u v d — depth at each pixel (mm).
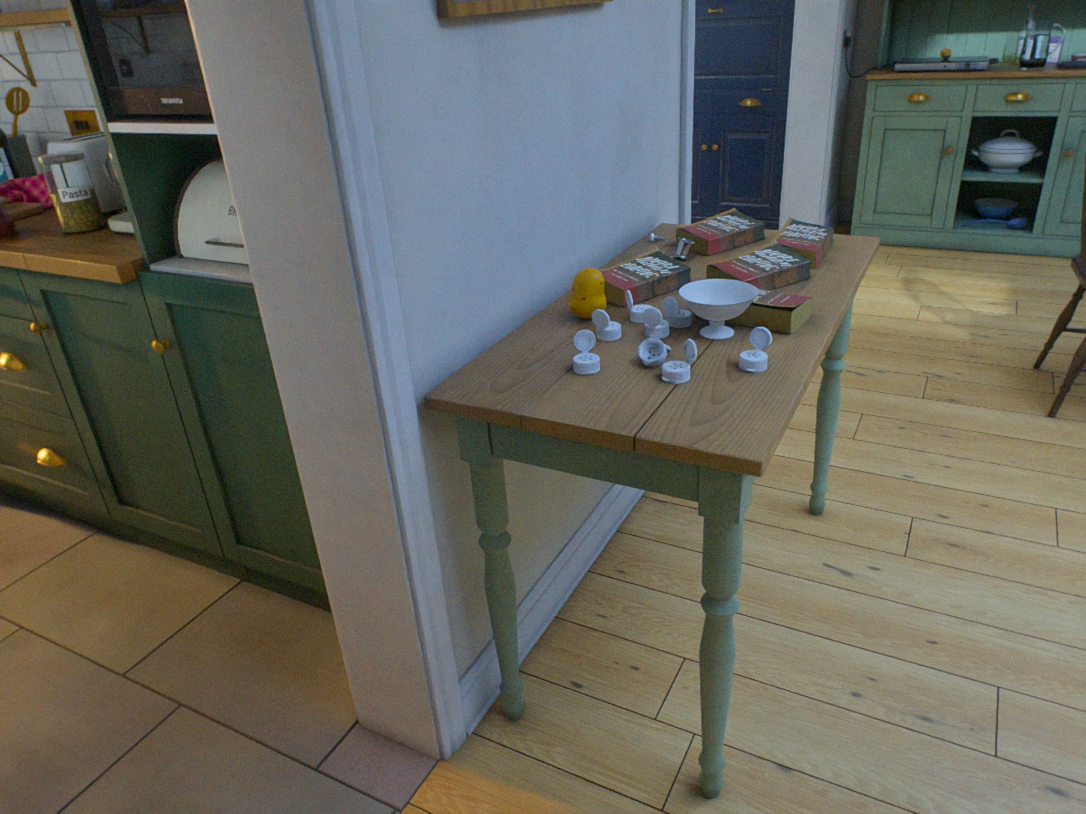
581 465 1269
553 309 1630
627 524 2269
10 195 2247
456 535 1519
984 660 1741
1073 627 1810
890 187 4285
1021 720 1598
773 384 1265
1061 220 3984
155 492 2086
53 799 1582
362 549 1414
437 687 1518
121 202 2018
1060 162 3875
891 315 3510
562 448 1272
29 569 2265
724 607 1265
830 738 1590
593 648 1849
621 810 1480
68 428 2138
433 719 1556
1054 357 3038
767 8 4229
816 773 1522
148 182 1668
